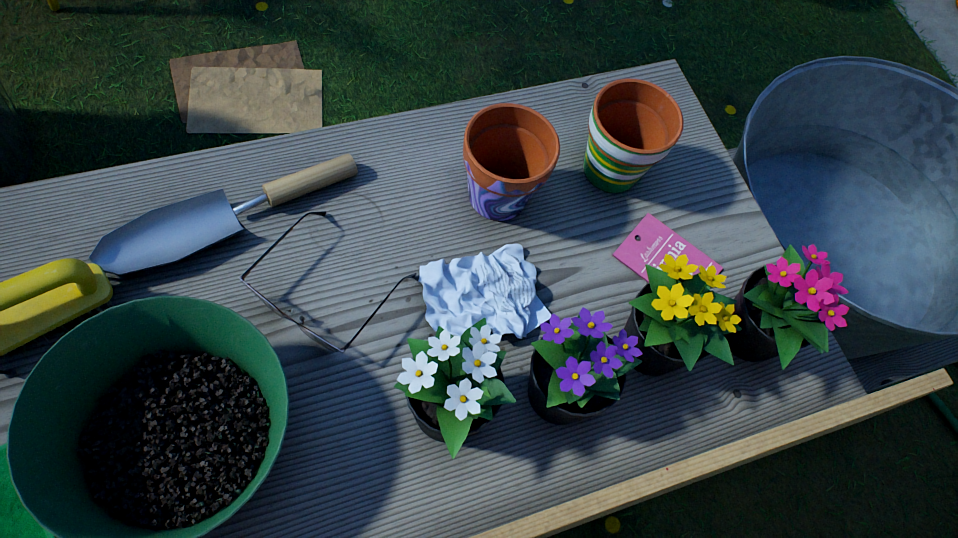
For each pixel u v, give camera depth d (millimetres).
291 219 844
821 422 690
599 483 756
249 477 686
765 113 1309
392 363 783
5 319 712
